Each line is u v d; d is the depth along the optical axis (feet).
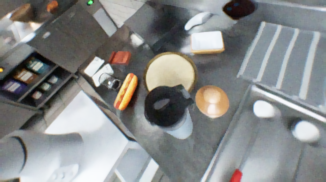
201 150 1.251
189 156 1.253
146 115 0.840
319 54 1.378
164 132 1.438
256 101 1.322
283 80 1.340
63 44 5.314
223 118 1.340
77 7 5.174
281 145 1.094
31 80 5.404
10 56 4.322
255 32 1.777
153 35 2.114
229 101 1.409
